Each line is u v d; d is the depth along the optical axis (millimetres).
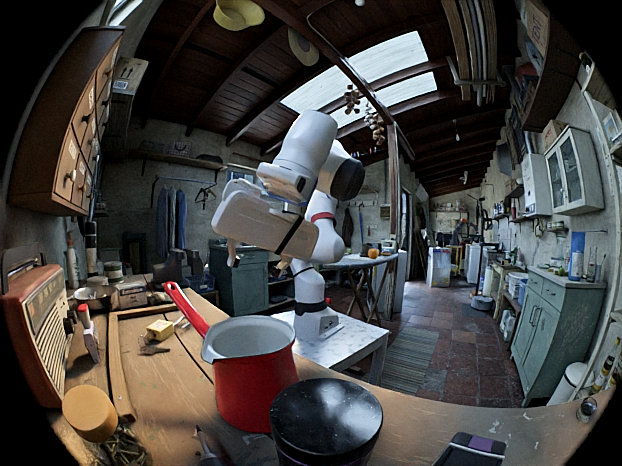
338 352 623
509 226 2774
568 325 461
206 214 2295
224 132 2276
